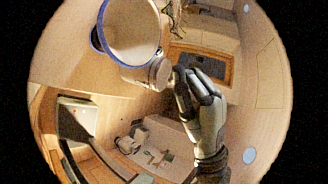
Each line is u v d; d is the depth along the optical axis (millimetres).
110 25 131
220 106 84
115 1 59
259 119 636
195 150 98
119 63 100
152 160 1482
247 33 1017
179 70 87
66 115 394
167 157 1578
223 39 1401
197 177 86
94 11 89
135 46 165
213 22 1379
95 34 119
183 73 88
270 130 334
